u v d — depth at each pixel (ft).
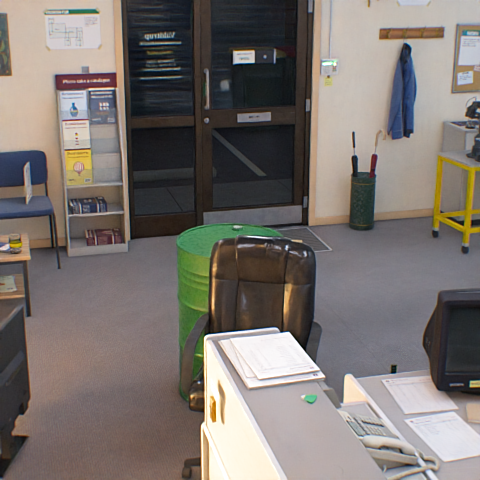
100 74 23.131
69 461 14.337
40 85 22.970
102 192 24.138
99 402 16.160
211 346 10.160
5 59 22.492
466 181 25.397
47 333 18.983
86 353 18.068
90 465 14.228
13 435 14.997
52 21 22.554
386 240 24.830
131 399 16.265
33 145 23.399
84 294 21.063
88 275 22.251
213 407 9.739
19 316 15.117
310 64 24.636
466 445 10.444
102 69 23.241
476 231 23.663
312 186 25.703
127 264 23.002
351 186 25.515
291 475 7.753
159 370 17.357
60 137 22.833
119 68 23.278
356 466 7.886
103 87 23.254
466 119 26.358
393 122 25.396
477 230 23.665
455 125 25.559
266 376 9.366
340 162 25.764
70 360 17.768
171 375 17.158
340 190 26.040
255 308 14.001
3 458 14.333
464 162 23.273
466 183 25.417
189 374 13.227
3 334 14.423
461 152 24.361
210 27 23.652
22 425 15.397
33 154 23.235
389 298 20.829
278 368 9.540
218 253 13.934
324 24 24.370
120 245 23.820
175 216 25.073
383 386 11.839
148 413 15.786
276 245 13.719
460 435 10.654
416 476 9.698
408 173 26.428
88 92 23.216
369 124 25.624
